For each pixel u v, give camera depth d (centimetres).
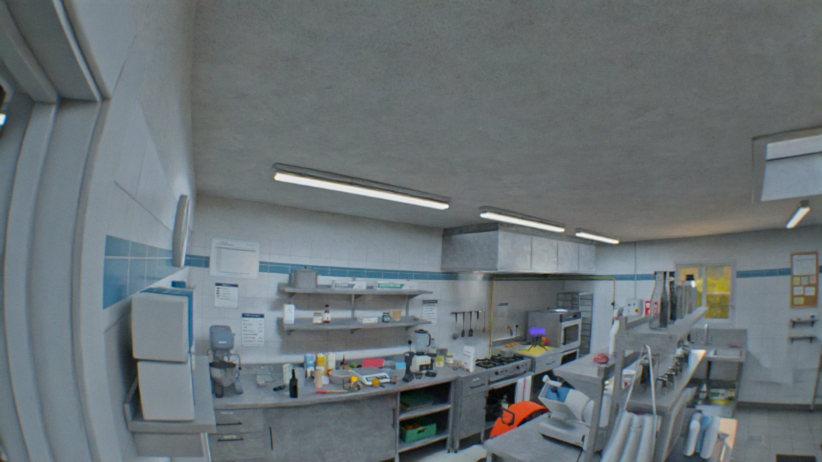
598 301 510.1
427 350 380.7
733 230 319.8
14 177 15.5
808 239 247.7
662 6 49.0
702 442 93.0
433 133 129.9
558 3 56.1
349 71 86.8
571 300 498.0
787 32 38.8
